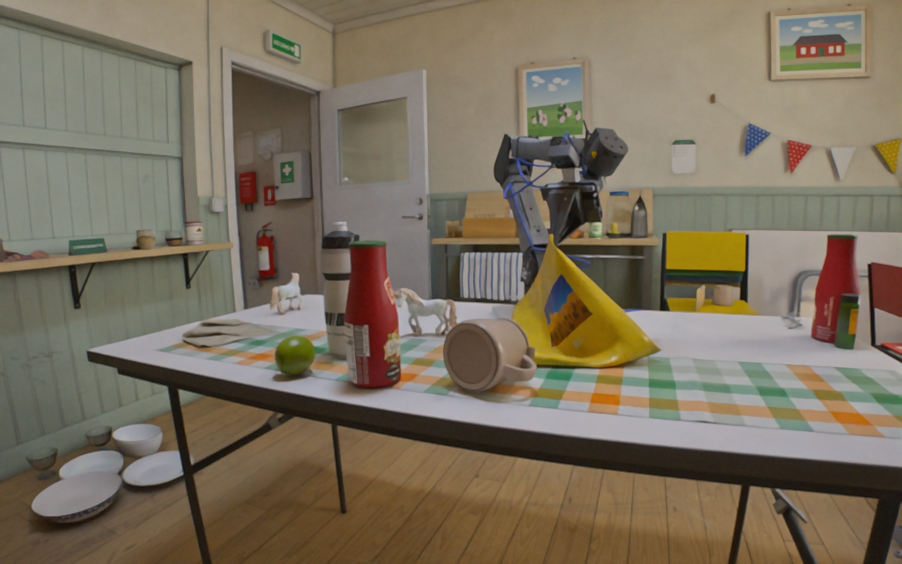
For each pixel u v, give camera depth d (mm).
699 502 1480
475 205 3264
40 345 1742
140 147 2258
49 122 1824
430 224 3470
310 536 1382
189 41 2343
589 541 1334
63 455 1813
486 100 3168
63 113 1876
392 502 1579
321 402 627
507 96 3109
